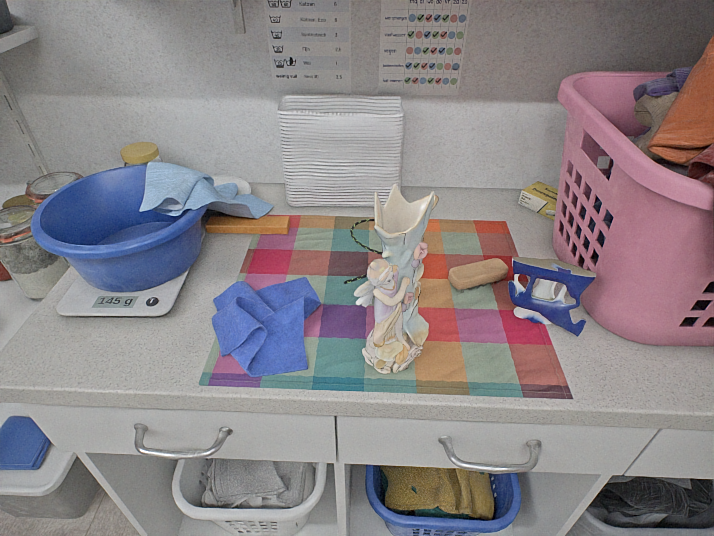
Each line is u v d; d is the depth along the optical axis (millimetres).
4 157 969
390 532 1166
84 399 581
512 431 632
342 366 597
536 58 797
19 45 820
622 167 501
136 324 656
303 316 634
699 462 664
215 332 637
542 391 568
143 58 826
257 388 571
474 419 572
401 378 583
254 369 589
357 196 880
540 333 643
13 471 1145
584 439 638
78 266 642
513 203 914
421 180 961
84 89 867
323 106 855
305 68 823
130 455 920
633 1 735
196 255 731
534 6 746
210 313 673
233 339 609
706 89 503
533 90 832
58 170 984
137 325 654
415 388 571
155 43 808
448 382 578
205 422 652
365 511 1211
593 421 564
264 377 583
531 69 809
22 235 775
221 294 693
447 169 942
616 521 1086
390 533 1170
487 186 964
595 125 560
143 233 790
